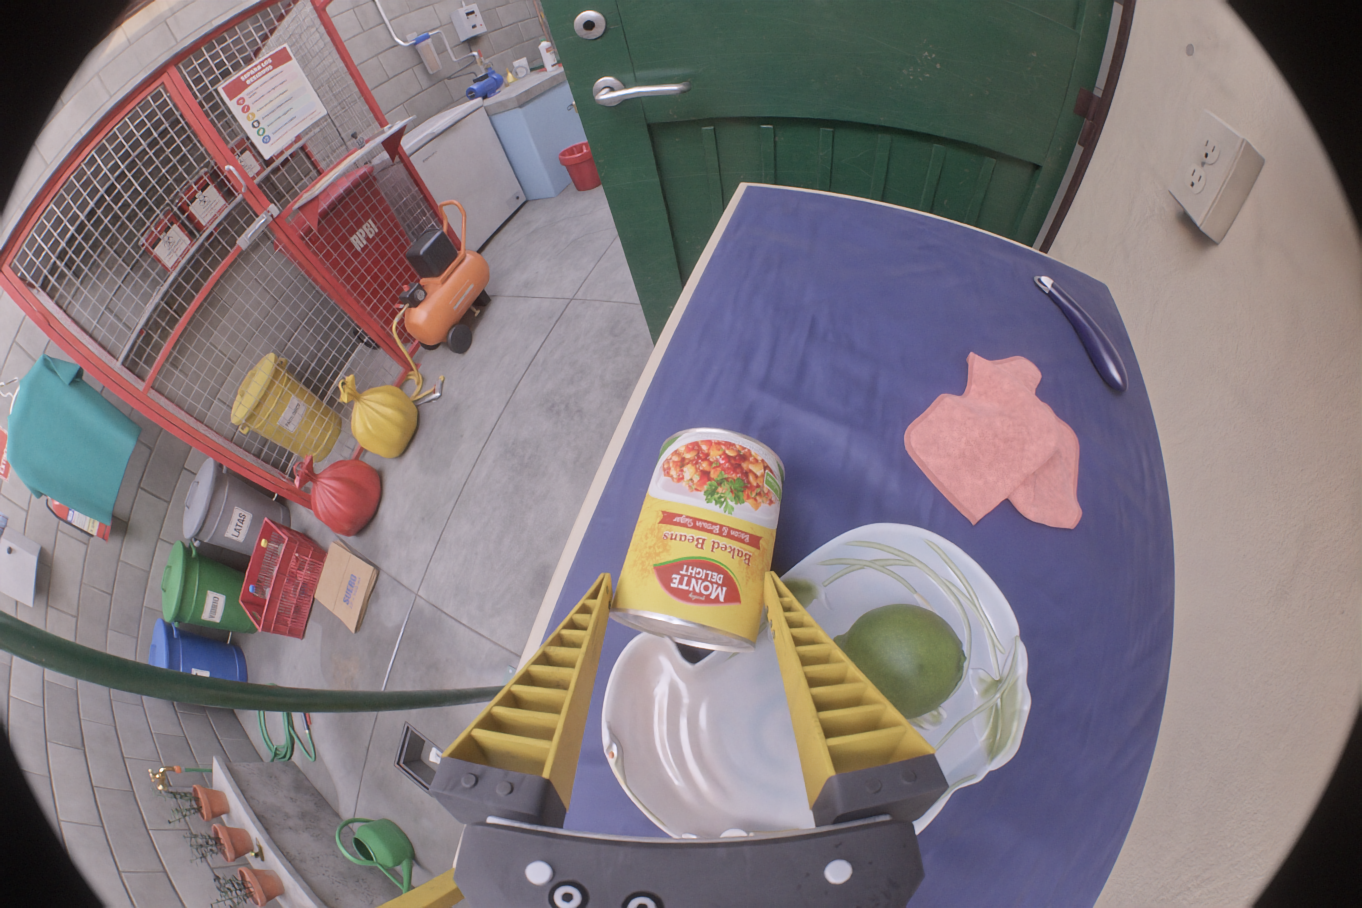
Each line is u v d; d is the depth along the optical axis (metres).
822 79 0.376
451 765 0.082
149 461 0.804
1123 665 0.160
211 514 0.999
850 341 0.313
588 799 0.202
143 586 0.747
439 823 0.865
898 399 0.284
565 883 0.052
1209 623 0.113
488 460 1.408
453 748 0.088
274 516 1.385
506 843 0.059
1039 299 0.305
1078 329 0.272
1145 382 0.245
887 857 0.053
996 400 0.247
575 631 0.146
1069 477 0.228
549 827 0.075
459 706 1.044
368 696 0.519
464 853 0.056
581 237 1.932
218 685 0.247
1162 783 0.089
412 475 1.448
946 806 0.161
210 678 0.242
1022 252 0.337
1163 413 0.215
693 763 0.200
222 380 1.165
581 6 0.302
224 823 0.447
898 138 0.438
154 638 0.712
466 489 1.372
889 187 0.525
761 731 0.203
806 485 0.269
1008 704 0.168
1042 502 0.218
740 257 0.377
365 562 1.283
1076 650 0.180
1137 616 0.171
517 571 1.211
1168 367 0.205
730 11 0.303
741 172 0.570
